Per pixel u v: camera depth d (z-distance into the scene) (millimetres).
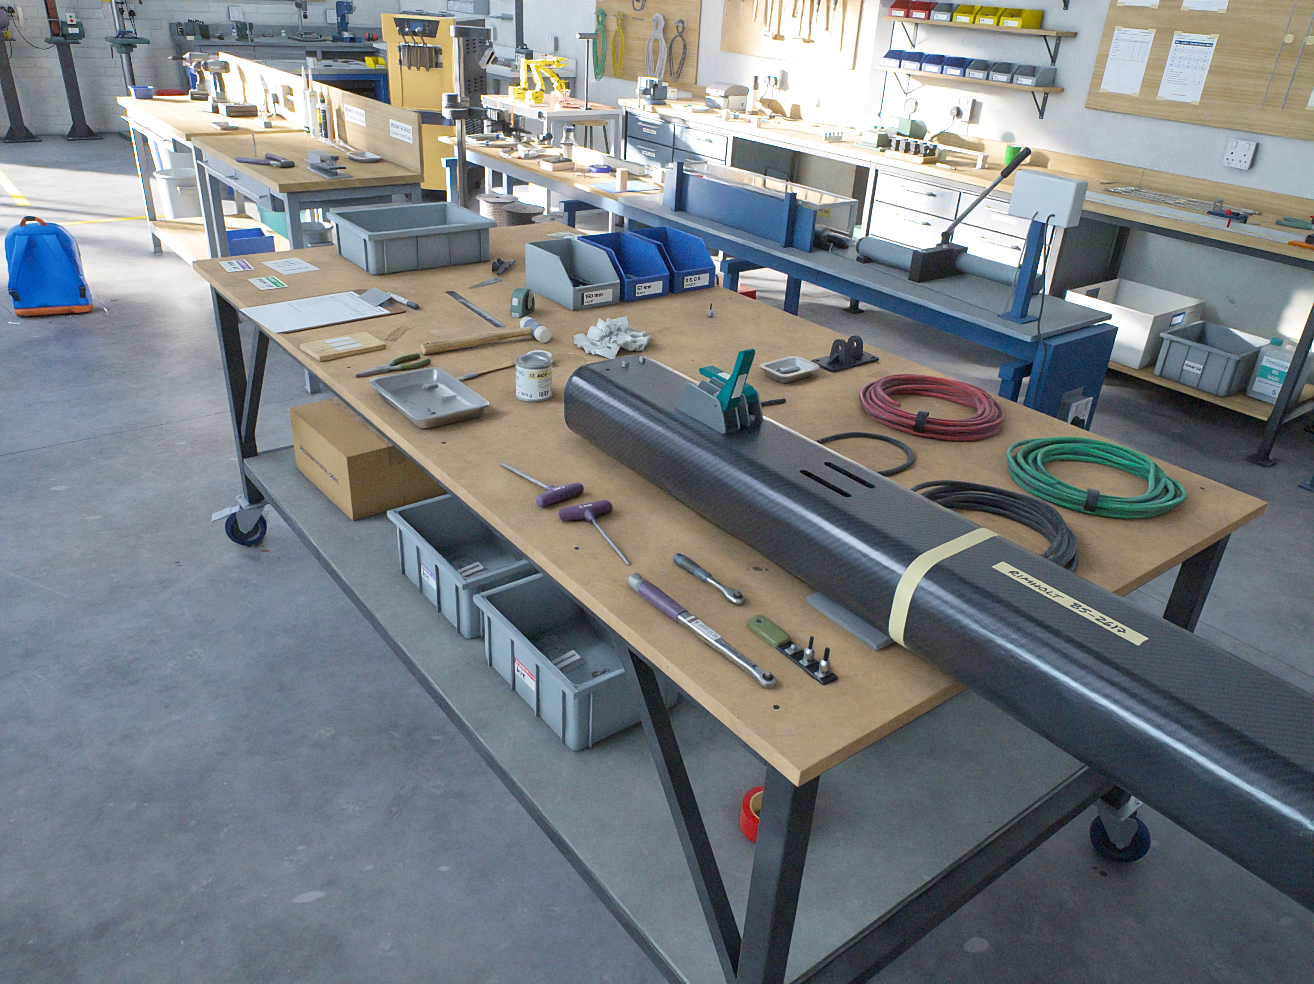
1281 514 3811
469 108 5225
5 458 3607
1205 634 3049
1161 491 1781
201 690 2550
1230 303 4870
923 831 1845
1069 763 2033
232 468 3642
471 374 2118
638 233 2898
